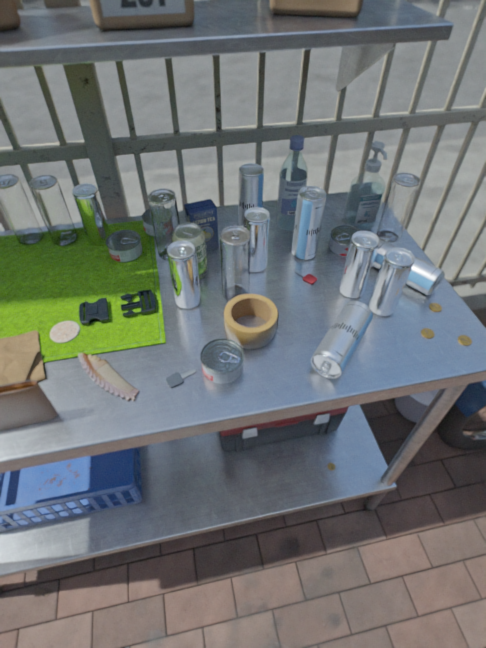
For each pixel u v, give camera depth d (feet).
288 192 3.027
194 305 2.691
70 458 2.135
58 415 2.185
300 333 2.569
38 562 3.575
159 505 3.894
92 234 3.034
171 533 3.731
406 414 5.321
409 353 2.464
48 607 4.012
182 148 3.361
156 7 2.100
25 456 2.038
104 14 2.077
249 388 2.299
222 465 4.154
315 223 2.798
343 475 4.087
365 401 2.355
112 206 3.553
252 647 3.809
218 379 2.278
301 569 4.230
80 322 2.563
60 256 3.052
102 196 3.468
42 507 3.507
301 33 2.138
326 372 2.302
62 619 3.954
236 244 2.378
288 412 2.259
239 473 4.100
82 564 4.261
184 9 2.129
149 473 4.099
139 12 2.098
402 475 4.885
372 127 3.569
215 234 3.051
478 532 4.467
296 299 2.770
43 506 3.504
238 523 3.828
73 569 4.231
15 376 2.273
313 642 3.833
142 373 2.366
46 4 2.492
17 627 3.910
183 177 3.569
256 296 2.565
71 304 2.719
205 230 2.991
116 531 3.742
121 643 3.825
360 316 2.420
